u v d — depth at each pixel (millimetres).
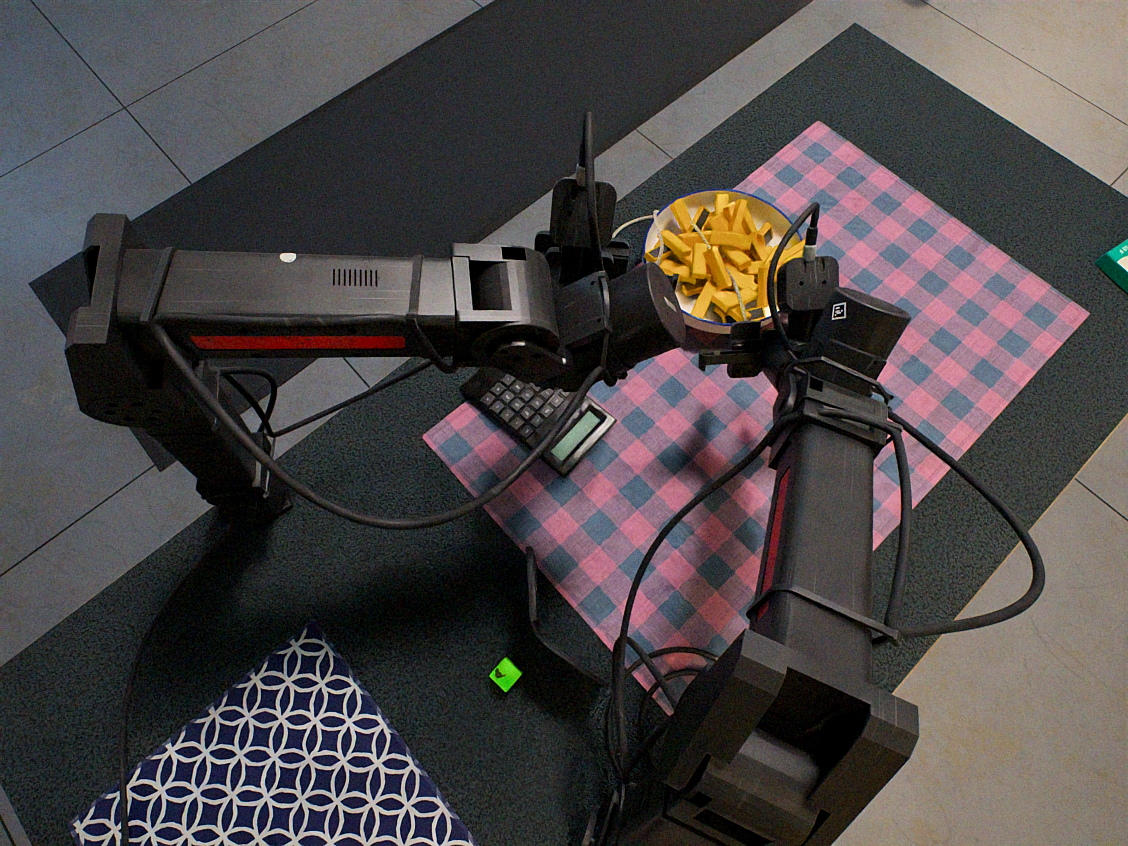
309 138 1983
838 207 887
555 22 2167
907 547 333
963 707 1380
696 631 681
